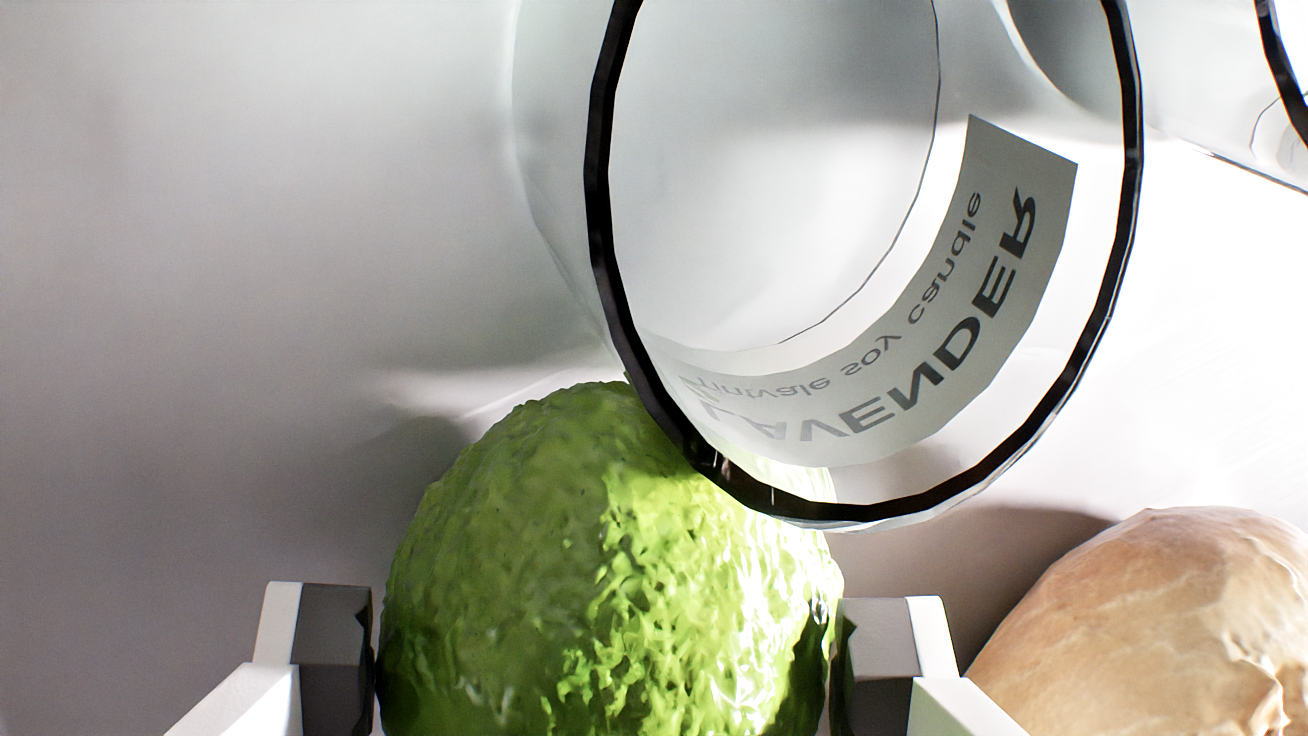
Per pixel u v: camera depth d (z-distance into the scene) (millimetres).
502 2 282
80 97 272
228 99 276
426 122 283
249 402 285
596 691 237
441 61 282
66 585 284
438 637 249
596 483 244
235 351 283
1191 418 319
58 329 277
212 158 277
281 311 284
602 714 236
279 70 277
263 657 244
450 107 283
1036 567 318
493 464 253
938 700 244
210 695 237
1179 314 315
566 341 294
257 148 278
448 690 248
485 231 288
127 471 283
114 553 285
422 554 258
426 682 251
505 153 286
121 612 287
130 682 289
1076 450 315
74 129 272
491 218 288
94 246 276
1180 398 318
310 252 283
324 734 249
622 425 251
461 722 246
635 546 241
